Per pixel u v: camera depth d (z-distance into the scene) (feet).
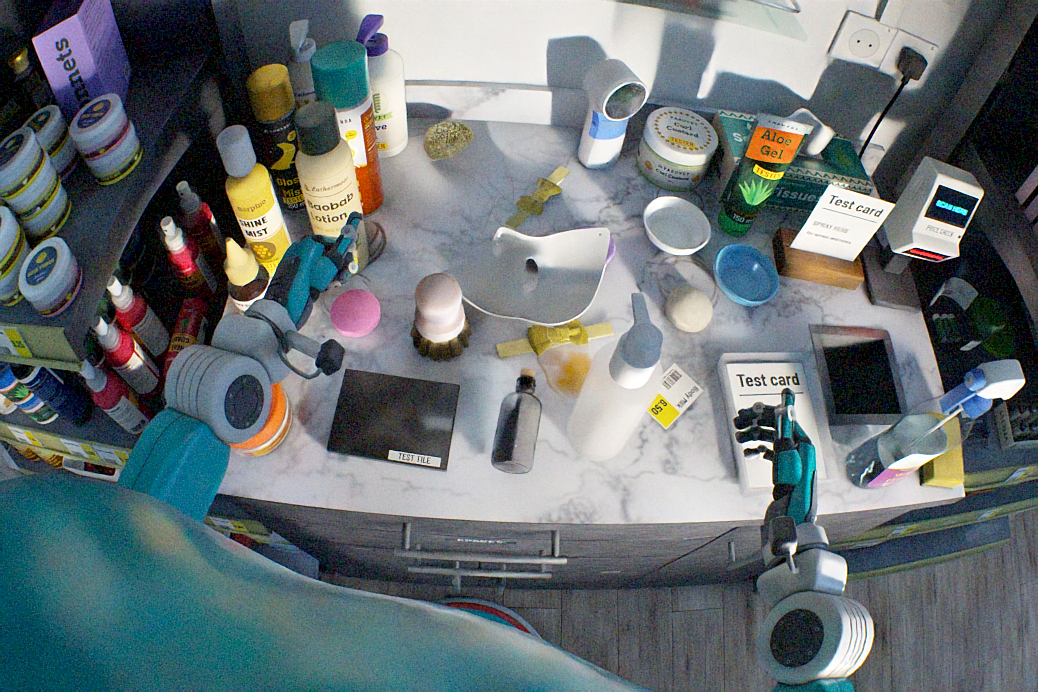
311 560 3.950
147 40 1.723
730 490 1.914
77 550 0.176
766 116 1.957
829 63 2.284
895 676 4.135
